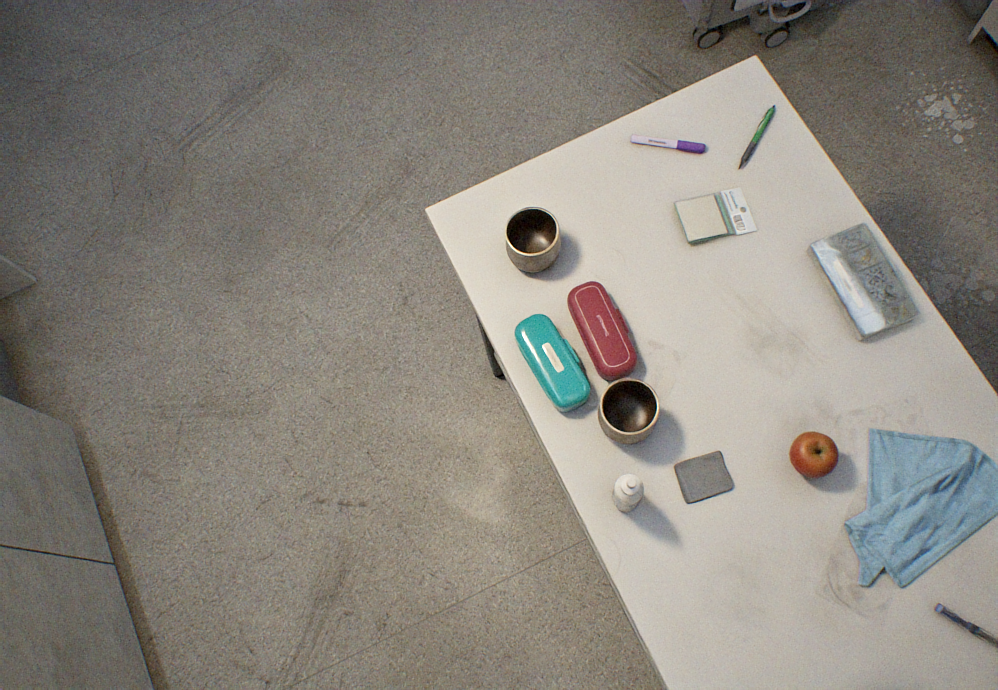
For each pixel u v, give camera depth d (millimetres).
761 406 1350
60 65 2796
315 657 2156
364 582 2203
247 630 2190
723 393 1361
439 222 1497
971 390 1330
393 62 2691
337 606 2190
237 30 2780
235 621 2199
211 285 2503
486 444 2288
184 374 2423
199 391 2403
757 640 1245
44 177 2667
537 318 1381
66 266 2563
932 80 2514
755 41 2605
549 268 1453
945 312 2295
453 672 2117
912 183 2418
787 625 1248
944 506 1276
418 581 2192
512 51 2667
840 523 1285
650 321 1409
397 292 2447
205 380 2412
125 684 1942
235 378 2406
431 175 2555
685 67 2597
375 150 2598
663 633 1258
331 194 2563
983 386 1331
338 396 2364
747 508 1303
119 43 2804
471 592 2173
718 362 1378
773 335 1384
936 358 1350
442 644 2140
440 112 2620
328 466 2305
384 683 2123
